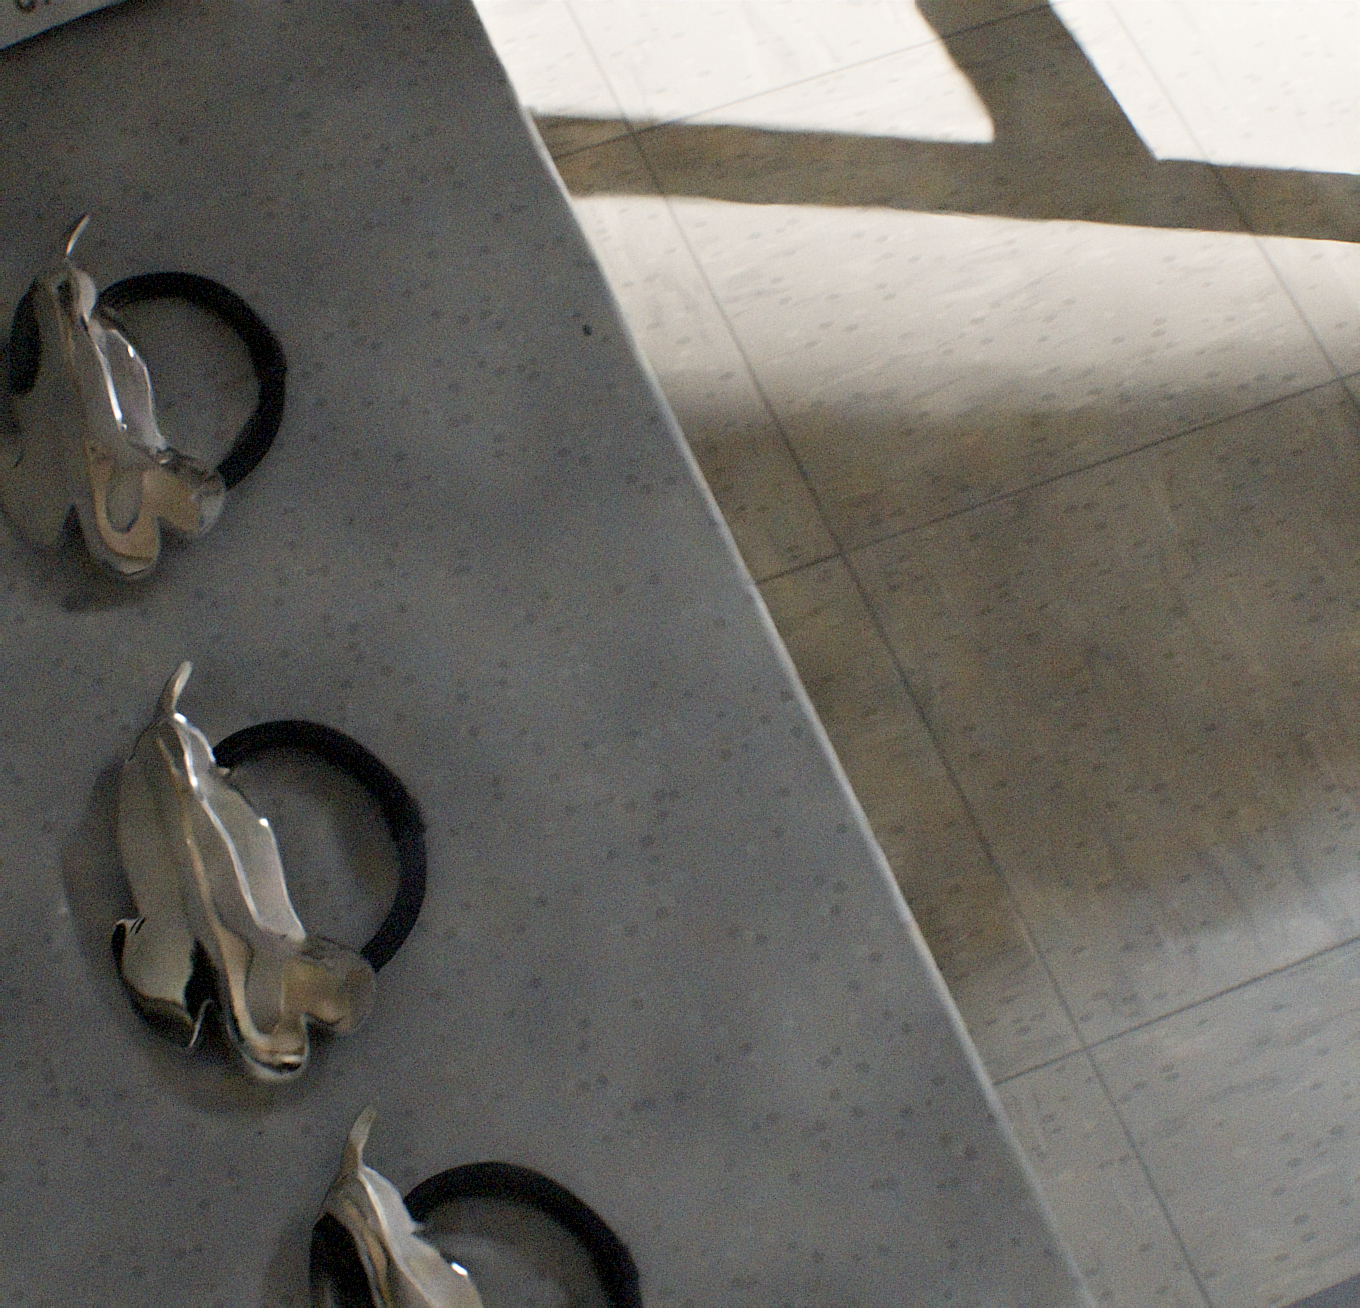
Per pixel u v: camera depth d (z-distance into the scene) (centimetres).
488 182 58.4
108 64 59.9
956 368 163.9
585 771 52.5
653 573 54.3
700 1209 48.8
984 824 151.2
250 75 59.7
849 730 153.6
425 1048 50.1
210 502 54.1
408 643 53.7
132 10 60.5
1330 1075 144.9
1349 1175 142.5
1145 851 150.5
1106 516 159.6
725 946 51.0
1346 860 150.2
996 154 170.7
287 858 51.7
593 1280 48.2
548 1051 50.1
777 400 162.9
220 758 51.9
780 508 159.7
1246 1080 144.8
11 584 54.2
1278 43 174.8
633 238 167.9
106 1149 49.2
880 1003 50.5
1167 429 162.1
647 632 53.8
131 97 59.5
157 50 60.0
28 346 55.6
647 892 51.4
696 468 55.5
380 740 52.8
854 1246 48.5
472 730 52.9
